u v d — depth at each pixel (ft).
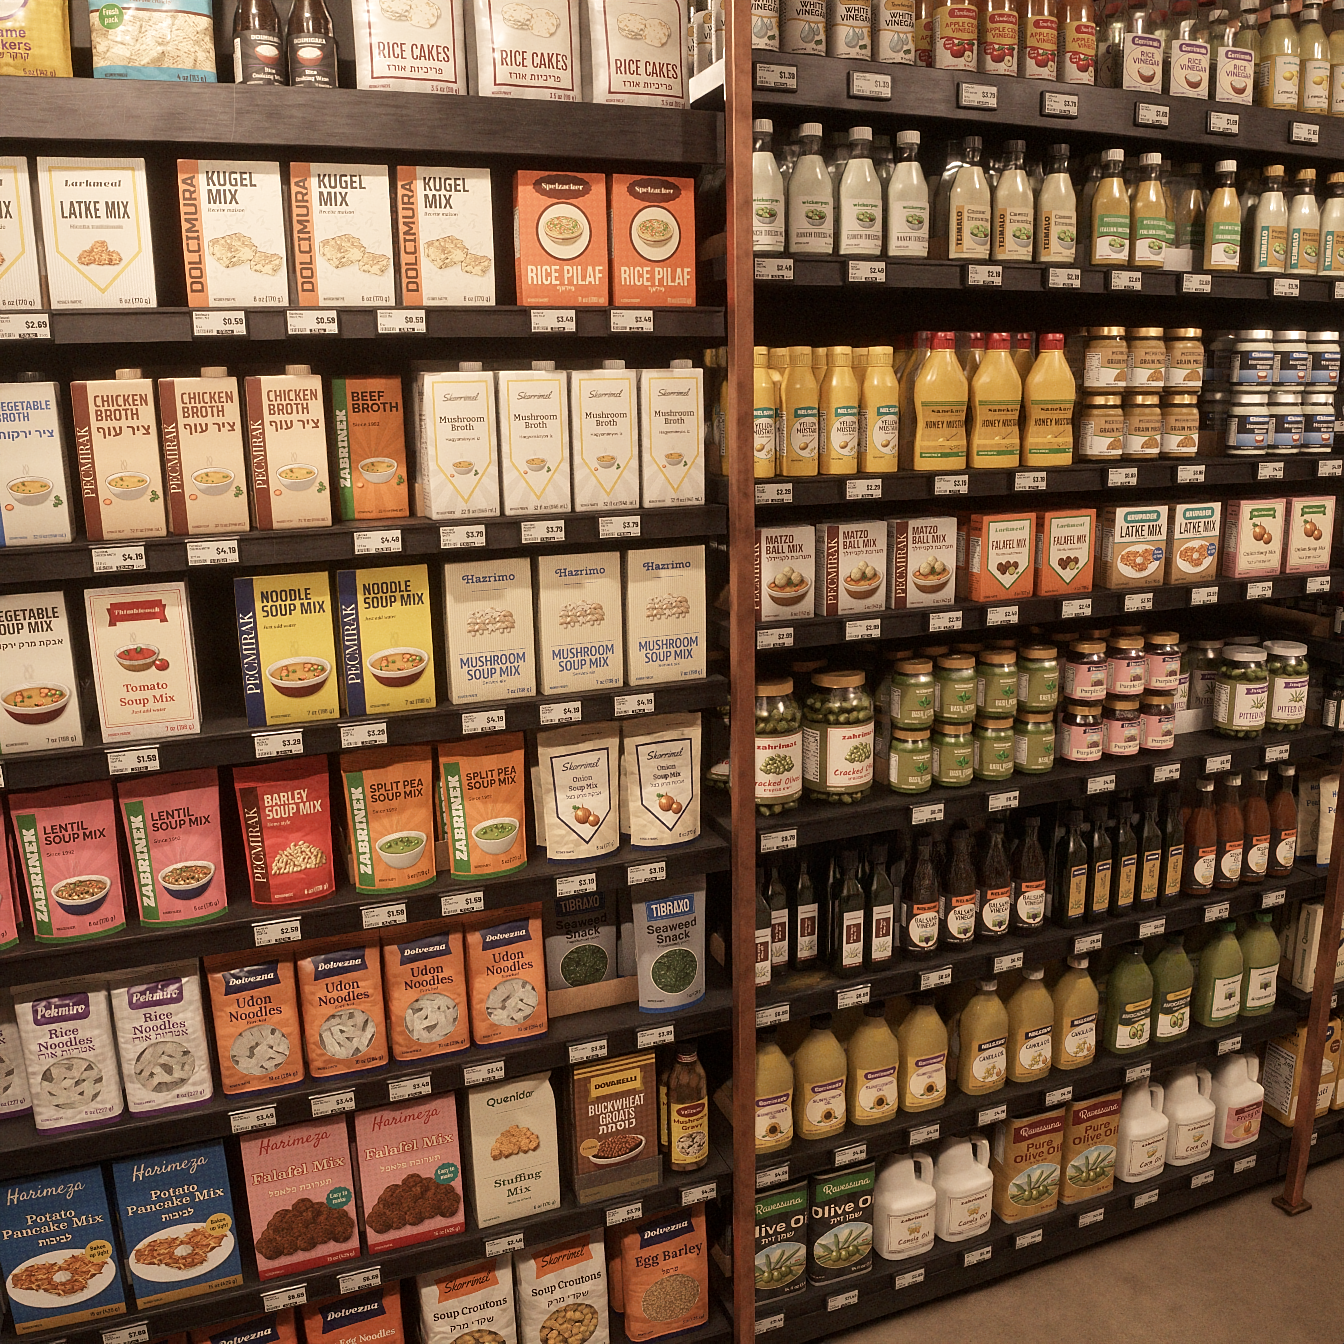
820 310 7.072
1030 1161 7.334
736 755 5.704
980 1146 7.330
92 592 4.757
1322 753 7.447
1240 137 6.252
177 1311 5.430
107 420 4.645
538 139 4.952
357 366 6.191
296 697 5.135
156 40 4.441
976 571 6.316
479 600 5.358
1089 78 5.940
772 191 5.451
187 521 4.833
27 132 4.276
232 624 6.226
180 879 5.124
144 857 5.079
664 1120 6.513
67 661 4.771
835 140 5.750
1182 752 7.112
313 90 4.602
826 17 5.502
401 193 4.879
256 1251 5.581
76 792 4.976
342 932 5.355
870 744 6.300
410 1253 5.820
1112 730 6.922
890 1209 7.032
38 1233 5.185
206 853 5.172
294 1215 5.614
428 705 5.360
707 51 5.715
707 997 6.294
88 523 4.699
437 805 5.756
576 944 6.132
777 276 5.445
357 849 5.437
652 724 5.886
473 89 5.136
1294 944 8.103
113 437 4.664
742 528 5.451
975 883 6.734
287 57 4.849
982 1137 7.304
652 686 5.684
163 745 4.911
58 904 4.956
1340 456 6.990
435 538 5.163
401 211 4.893
